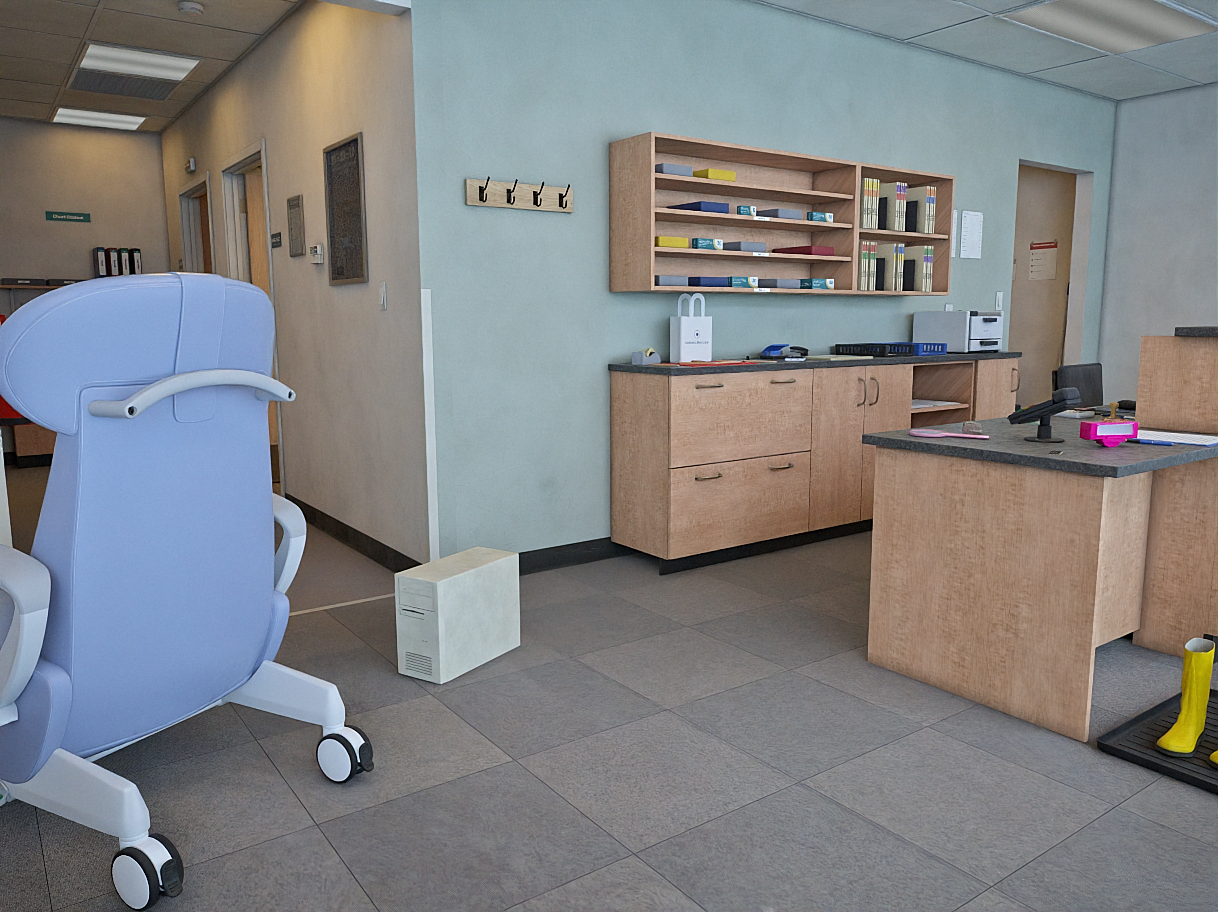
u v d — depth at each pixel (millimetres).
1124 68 5530
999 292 5794
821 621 3311
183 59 5212
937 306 5441
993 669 2557
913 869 1823
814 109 4645
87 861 1863
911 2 4354
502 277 3711
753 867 1832
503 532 3854
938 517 2659
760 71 4400
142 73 5505
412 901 1730
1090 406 3979
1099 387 4032
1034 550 2426
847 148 4822
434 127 3467
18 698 1779
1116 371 6544
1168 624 2968
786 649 3033
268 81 4858
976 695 2609
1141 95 6212
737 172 4363
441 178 3507
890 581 2820
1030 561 2438
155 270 7413
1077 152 6153
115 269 6996
